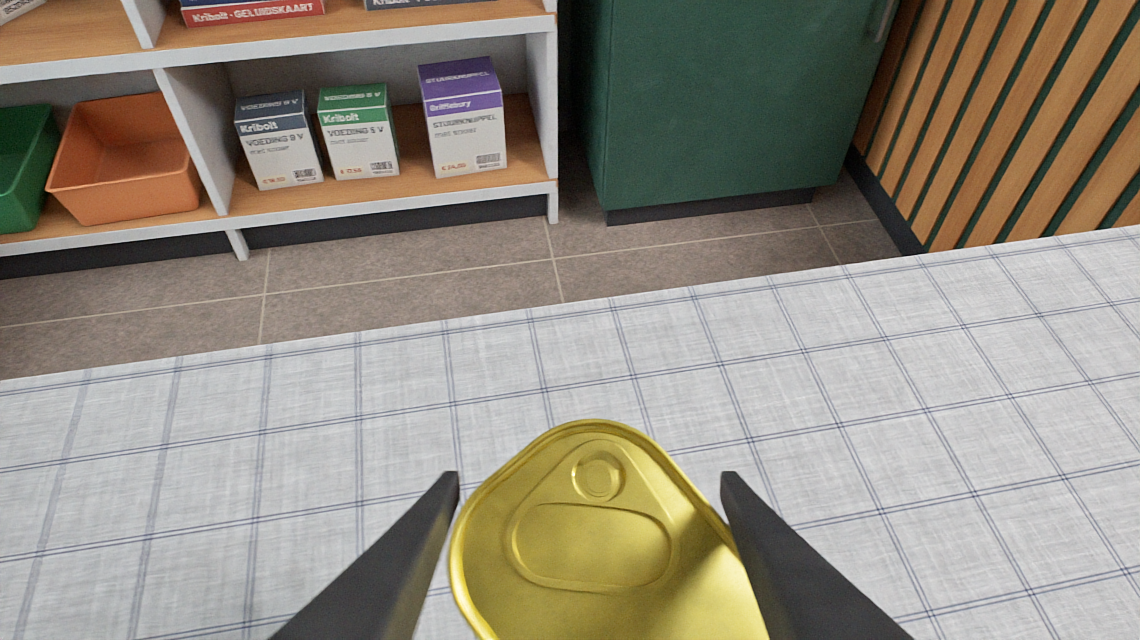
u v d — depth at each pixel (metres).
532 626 0.164
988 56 1.255
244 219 1.518
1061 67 1.106
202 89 1.452
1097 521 0.413
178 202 1.491
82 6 1.323
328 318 1.507
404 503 0.420
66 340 1.469
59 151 1.471
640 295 0.521
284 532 0.409
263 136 1.467
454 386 0.472
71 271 1.589
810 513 0.417
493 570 0.166
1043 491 0.425
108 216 1.479
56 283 1.568
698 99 1.413
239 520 0.413
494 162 1.590
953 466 0.436
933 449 0.443
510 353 0.488
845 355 0.488
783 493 0.425
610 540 0.170
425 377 0.476
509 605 0.165
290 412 0.459
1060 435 0.449
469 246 1.639
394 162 1.566
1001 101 1.240
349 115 1.467
